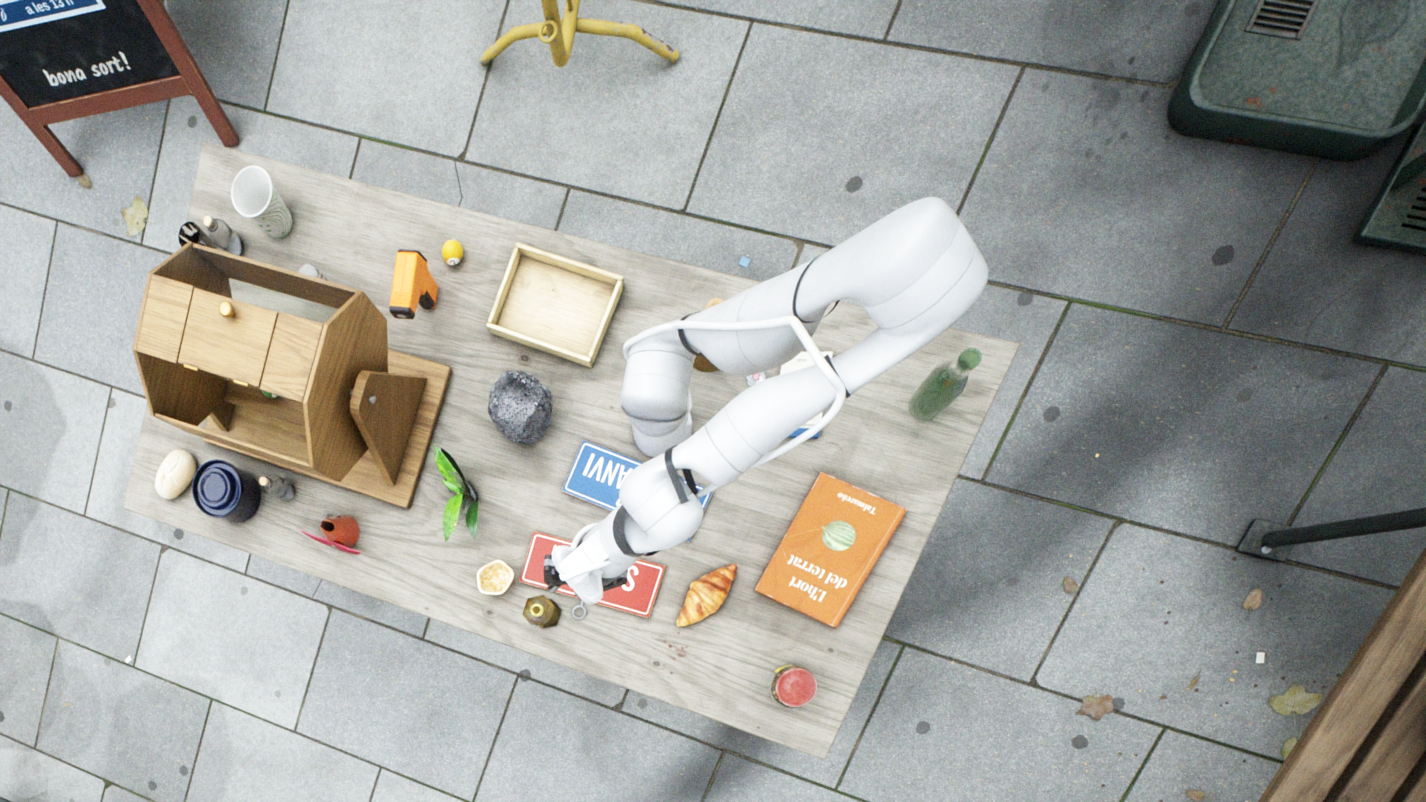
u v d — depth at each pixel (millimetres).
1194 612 1909
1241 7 1723
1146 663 1948
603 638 1539
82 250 2507
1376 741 1507
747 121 1993
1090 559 1945
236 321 1252
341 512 1636
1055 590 1973
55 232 2523
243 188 1501
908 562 1384
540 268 1462
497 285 1490
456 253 1470
